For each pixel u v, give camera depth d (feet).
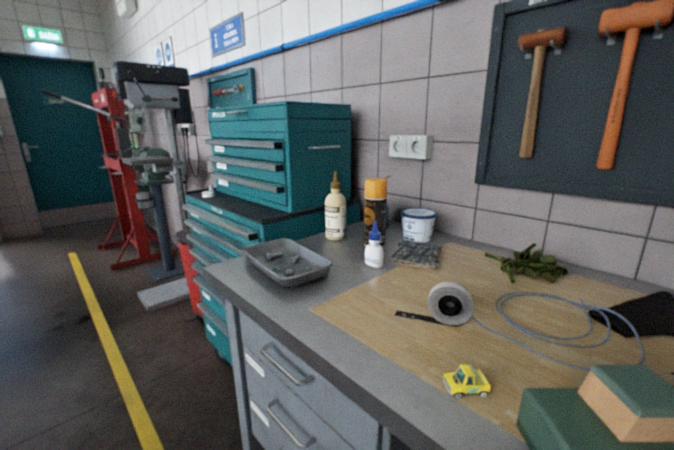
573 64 2.475
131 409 4.818
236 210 3.870
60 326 6.876
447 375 1.467
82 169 14.074
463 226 3.466
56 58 12.515
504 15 2.711
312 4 4.395
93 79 13.699
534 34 2.515
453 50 3.162
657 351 1.670
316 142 3.728
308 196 3.812
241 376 2.967
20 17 11.439
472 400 1.387
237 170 4.419
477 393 1.400
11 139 11.925
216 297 4.503
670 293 2.153
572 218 2.732
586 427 1.029
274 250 3.011
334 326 1.921
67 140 13.530
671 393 0.997
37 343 6.326
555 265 2.384
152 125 10.766
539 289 2.323
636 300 2.047
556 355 1.652
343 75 4.254
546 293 2.266
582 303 2.083
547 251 2.923
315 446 2.222
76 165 13.904
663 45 2.115
